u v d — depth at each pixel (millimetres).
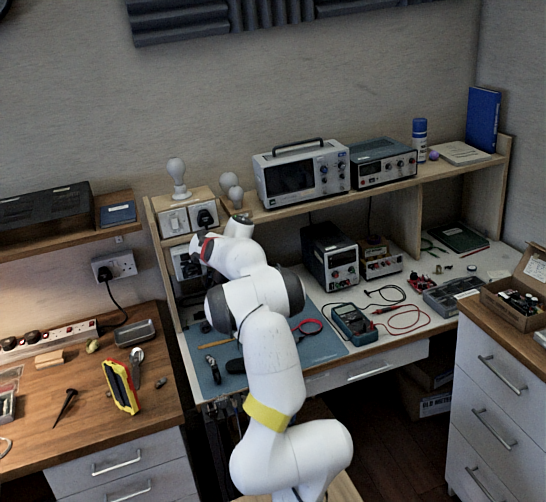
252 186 1899
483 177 2028
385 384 2451
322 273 1862
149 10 1528
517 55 1769
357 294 1848
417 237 1951
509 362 1341
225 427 2332
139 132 1685
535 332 1302
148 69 1610
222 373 1563
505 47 1812
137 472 1492
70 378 1625
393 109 1944
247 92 1740
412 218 1946
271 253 2054
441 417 2243
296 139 1872
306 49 1739
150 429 1427
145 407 1478
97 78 1575
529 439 1341
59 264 1796
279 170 1635
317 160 1648
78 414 1484
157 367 1624
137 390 1543
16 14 1438
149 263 1904
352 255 1827
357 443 2174
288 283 1067
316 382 1594
